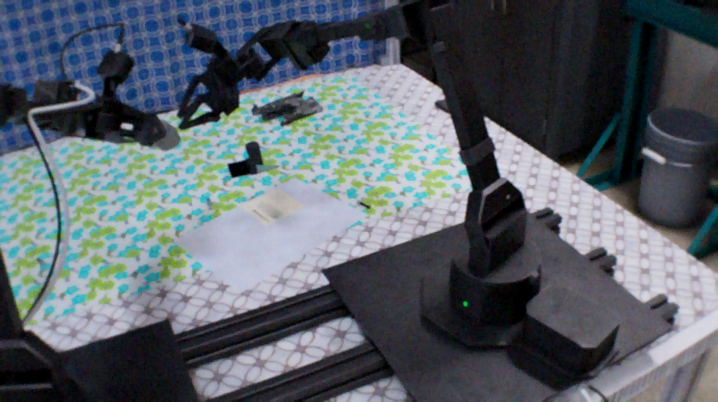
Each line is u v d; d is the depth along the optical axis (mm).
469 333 875
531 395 785
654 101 2760
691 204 2274
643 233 1140
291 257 1127
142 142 1028
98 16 1492
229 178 1365
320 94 1720
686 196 2254
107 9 1491
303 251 1140
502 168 1359
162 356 868
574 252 1030
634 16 2231
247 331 922
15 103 619
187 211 1262
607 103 2677
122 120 996
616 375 863
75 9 1464
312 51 1013
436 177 1335
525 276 859
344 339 954
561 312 835
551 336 817
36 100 802
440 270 995
